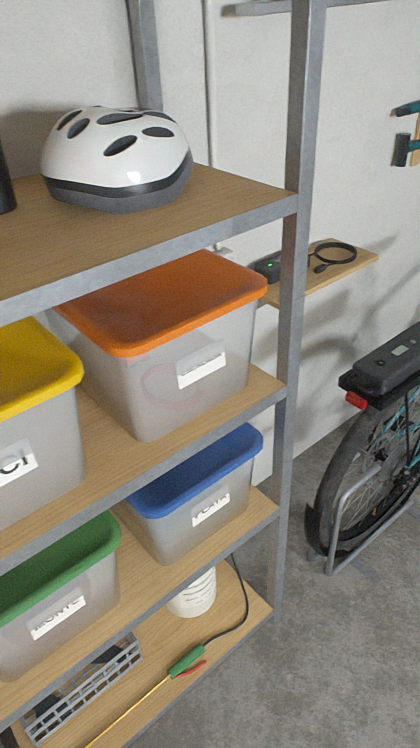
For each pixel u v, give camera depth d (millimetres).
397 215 1944
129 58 1045
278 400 1102
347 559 1857
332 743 1438
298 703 1520
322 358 2057
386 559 1874
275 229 1548
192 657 1516
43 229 782
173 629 1608
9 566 811
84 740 1384
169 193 839
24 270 673
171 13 1059
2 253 719
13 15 887
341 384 1437
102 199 797
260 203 827
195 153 1247
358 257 1610
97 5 964
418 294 2350
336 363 2148
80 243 734
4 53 903
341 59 1414
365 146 1644
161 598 1159
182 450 964
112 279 697
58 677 1037
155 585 1184
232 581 1725
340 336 2071
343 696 1530
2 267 684
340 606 1745
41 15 913
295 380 1110
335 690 1543
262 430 2009
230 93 1235
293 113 799
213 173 962
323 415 2281
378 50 1490
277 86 1315
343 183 1656
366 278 2002
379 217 1873
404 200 1929
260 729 1473
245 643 1663
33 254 712
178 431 1002
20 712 1005
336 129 1524
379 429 2398
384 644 1641
